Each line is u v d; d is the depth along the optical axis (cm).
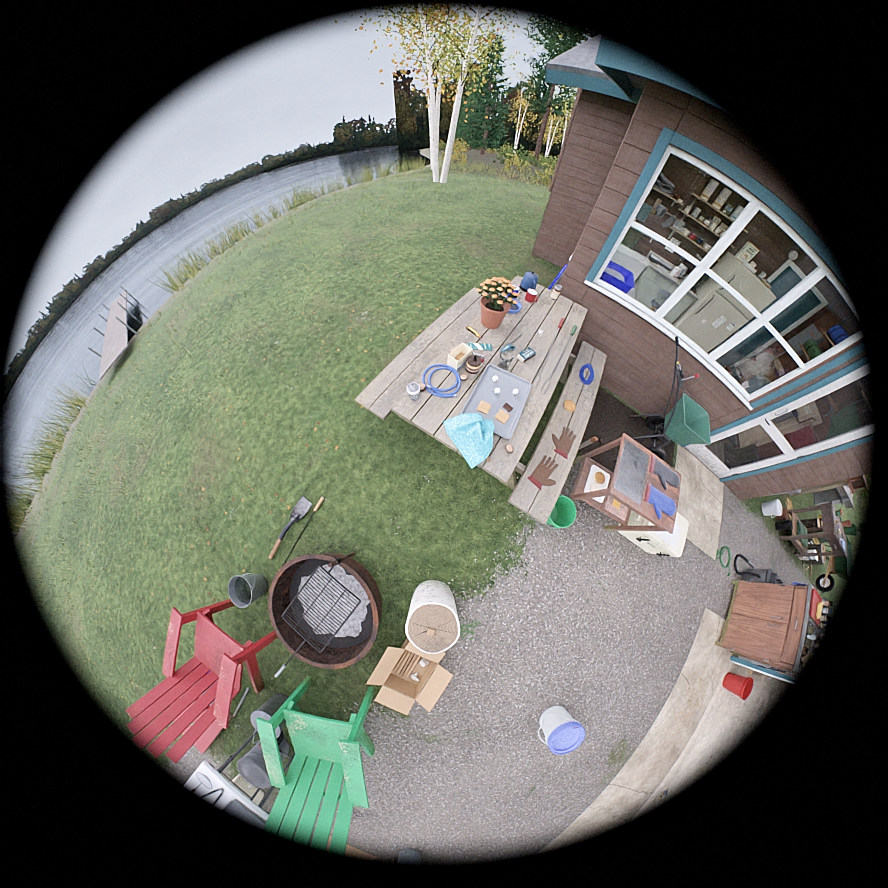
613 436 189.4
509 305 124.2
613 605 130.2
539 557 149.4
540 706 99.7
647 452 114.0
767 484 116.3
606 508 140.8
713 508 156.1
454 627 98.8
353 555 146.2
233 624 116.8
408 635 96.5
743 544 134.8
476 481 172.6
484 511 163.6
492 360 125.7
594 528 156.6
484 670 115.7
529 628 128.1
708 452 163.1
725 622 103.1
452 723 96.5
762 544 129.7
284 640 101.7
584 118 109.2
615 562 144.4
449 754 83.0
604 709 90.9
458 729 94.0
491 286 112.1
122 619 88.3
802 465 74.8
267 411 192.9
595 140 126.9
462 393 116.3
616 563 144.0
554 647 120.5
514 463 102.0
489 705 102.9
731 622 93.9
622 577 138.9
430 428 108.3
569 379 160.3
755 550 128.7
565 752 64.6
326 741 64.0
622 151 55.2
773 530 133.8
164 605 109.2
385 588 140.4
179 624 70.9
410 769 75.2
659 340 134.6
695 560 136.9
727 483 161.8
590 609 130.7
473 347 128.2
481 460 101.8
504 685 109.8
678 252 81.4
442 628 98.5
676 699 79.7
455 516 162.1
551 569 145.5
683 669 92.9
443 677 100.2
